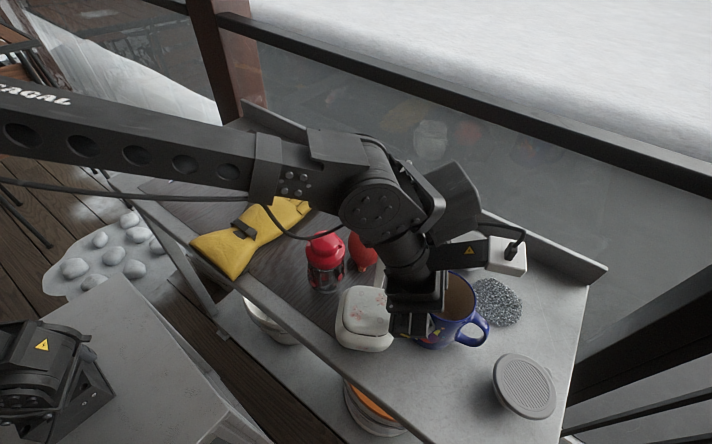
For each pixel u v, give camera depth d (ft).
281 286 1.683
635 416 2.400
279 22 12.218
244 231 1.798
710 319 1.585
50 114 0.549
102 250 5.103
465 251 1.055
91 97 0.621
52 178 6.244
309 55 2.157
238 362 4.033
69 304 1.970
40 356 1.213
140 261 4.999
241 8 2.661
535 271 1.860
